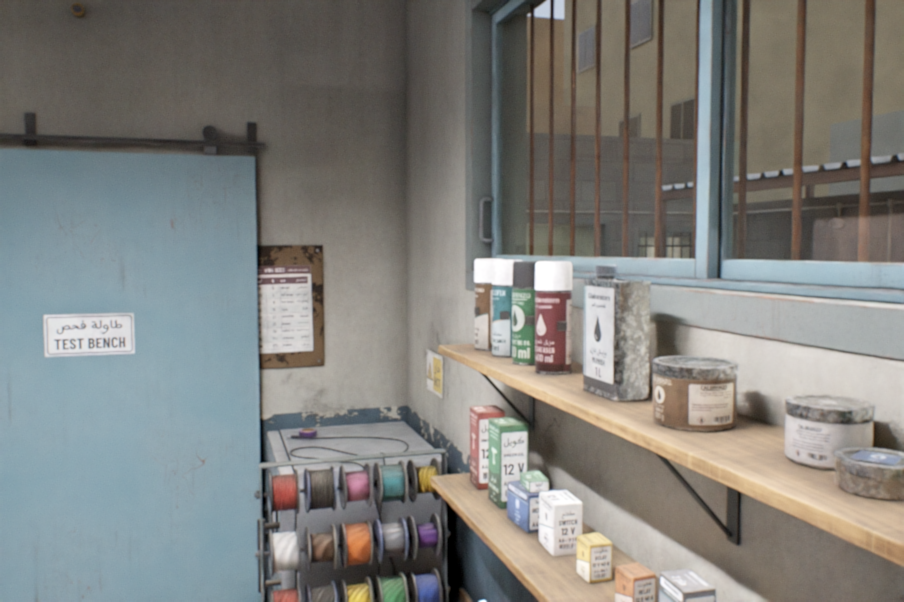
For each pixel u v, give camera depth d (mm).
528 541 1380
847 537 629
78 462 2466
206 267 2543
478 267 1660
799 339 923
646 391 1118
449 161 2266
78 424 2460
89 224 2434
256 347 2605
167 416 2536
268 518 2700
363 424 2652
